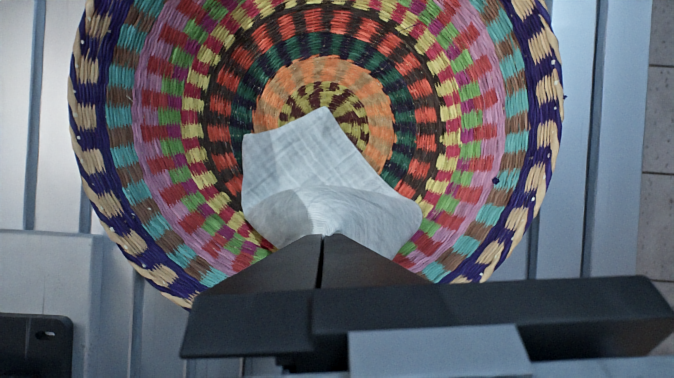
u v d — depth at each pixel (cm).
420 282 6.5
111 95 25.9
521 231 23.7
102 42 24.8
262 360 34.5
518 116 26.6
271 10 31.8
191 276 25.7
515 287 5.7
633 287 5.7
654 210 108.5
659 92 108.2
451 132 31.5
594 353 6.0
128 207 25.5
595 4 34.4
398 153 33.8
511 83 27.1
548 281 5.8
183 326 34.4
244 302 6.0
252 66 33.2
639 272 108.6
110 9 24.6
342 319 5.3
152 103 28.6
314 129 32.9
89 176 23.9
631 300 5.5
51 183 34.2
